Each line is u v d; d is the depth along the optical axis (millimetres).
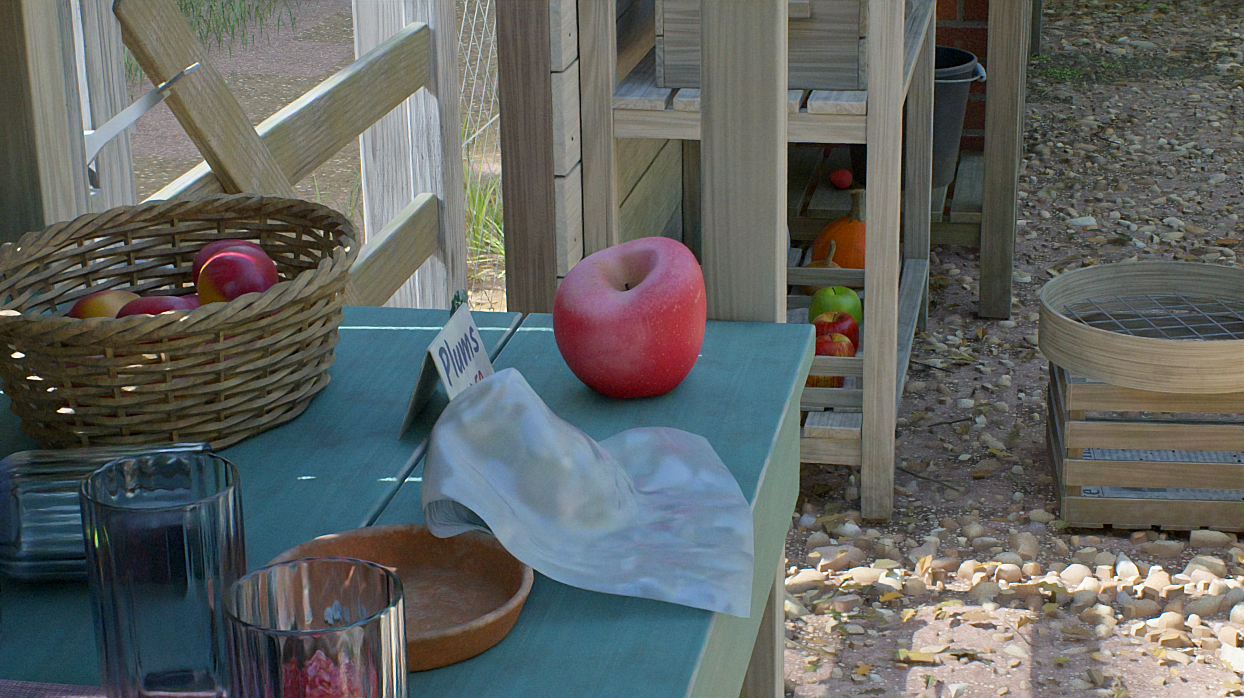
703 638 1003
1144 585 3064
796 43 3132
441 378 1231
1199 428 3151
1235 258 4498
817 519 3251
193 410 1209
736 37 1386
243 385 1224
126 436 1203
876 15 3027
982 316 4162
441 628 1006
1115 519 3210
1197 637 2925
